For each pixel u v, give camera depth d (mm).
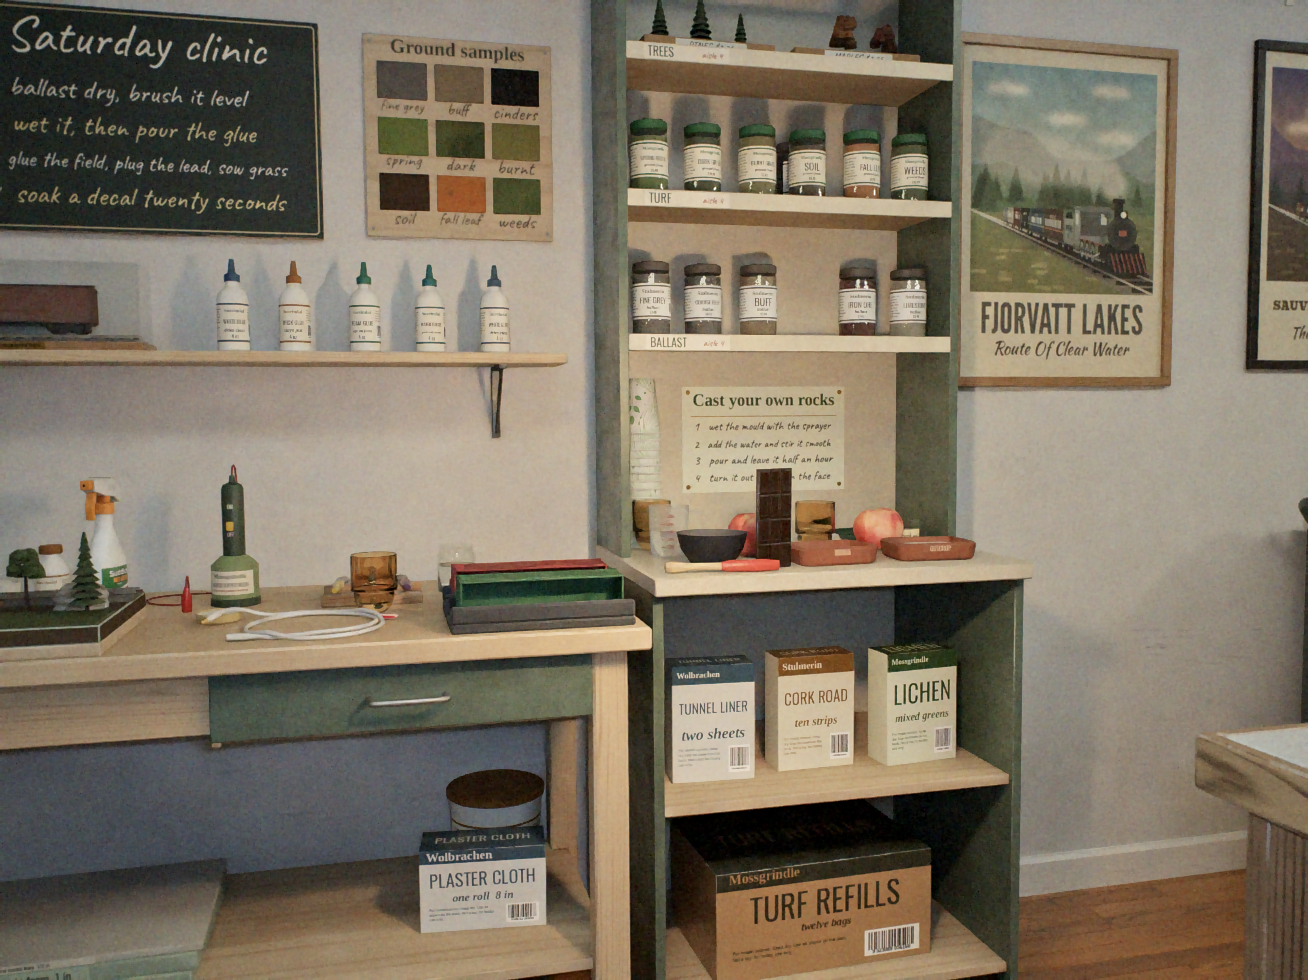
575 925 1869
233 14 2042
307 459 2123
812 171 2105
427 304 2031
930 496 2248
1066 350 2499
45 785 2048
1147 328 2546
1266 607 2683
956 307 2153
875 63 2080
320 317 2112
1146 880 2635
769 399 2315
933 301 2216
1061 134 2461
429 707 1630
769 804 1877
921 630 2300
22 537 2012
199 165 2027
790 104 2287
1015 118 2431
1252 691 2688
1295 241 2628
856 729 2276
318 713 1592
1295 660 2713
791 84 2176
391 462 2162
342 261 2116
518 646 1624
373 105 2100
